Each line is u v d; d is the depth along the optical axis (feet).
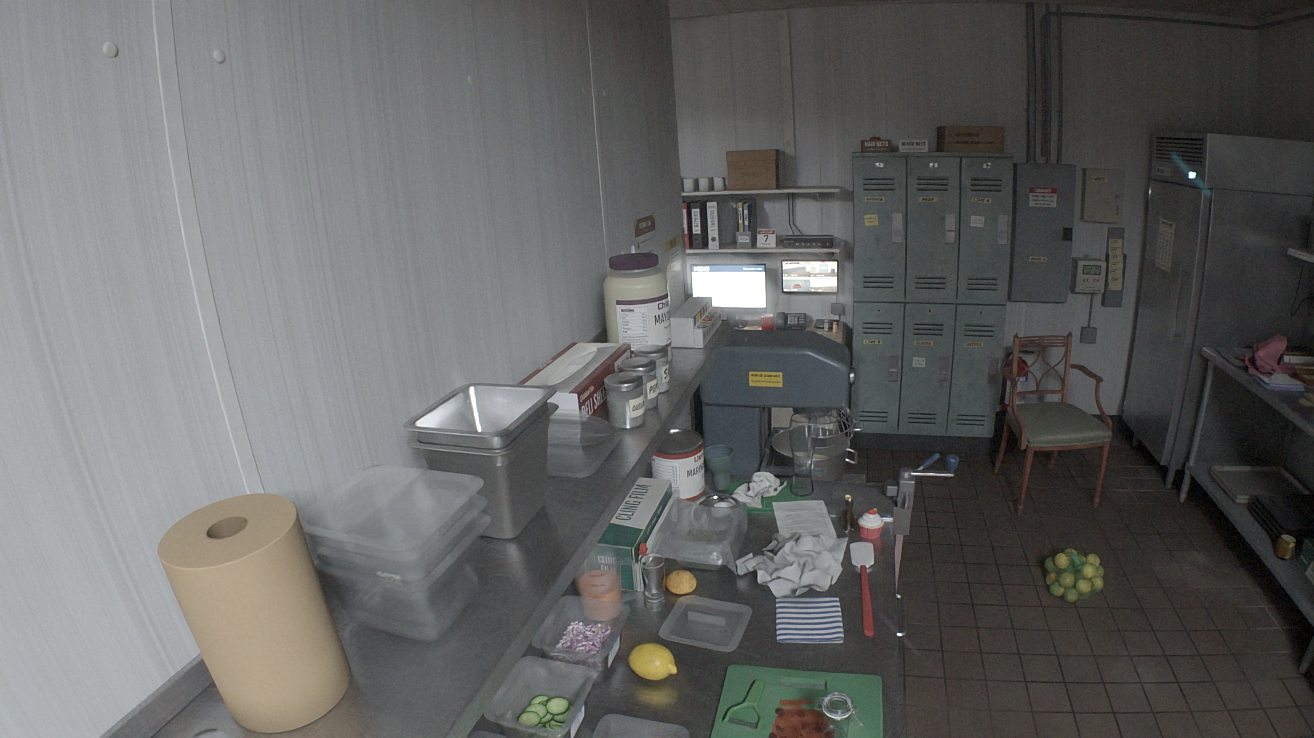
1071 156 11.588
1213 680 6.303
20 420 1.448
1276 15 8.742
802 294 14.227
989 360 12.210
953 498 11.402
